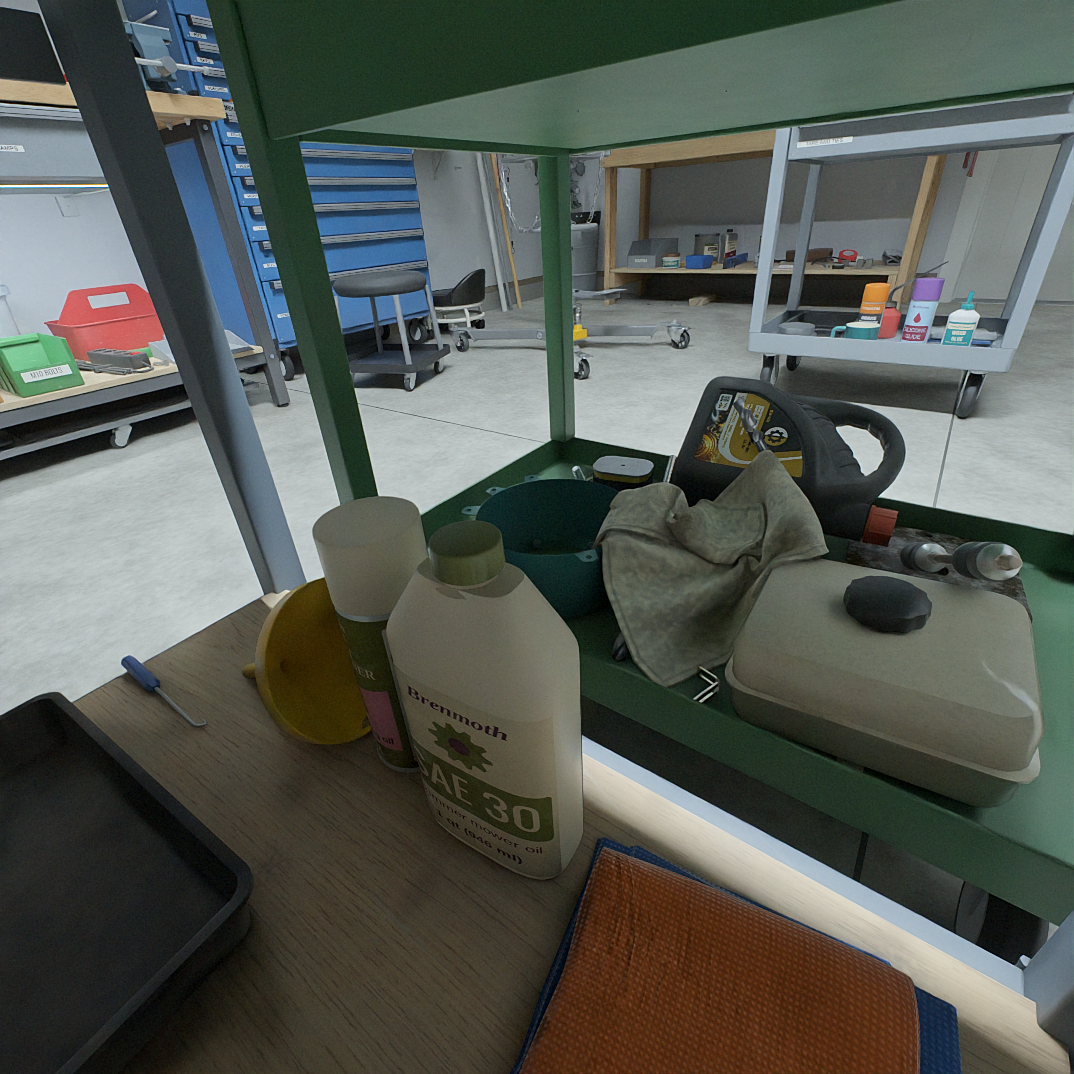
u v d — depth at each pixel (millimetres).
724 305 3415
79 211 1963
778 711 461
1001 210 2878
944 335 1479
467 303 2843
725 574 599
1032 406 1594
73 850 368
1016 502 1122
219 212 1694
